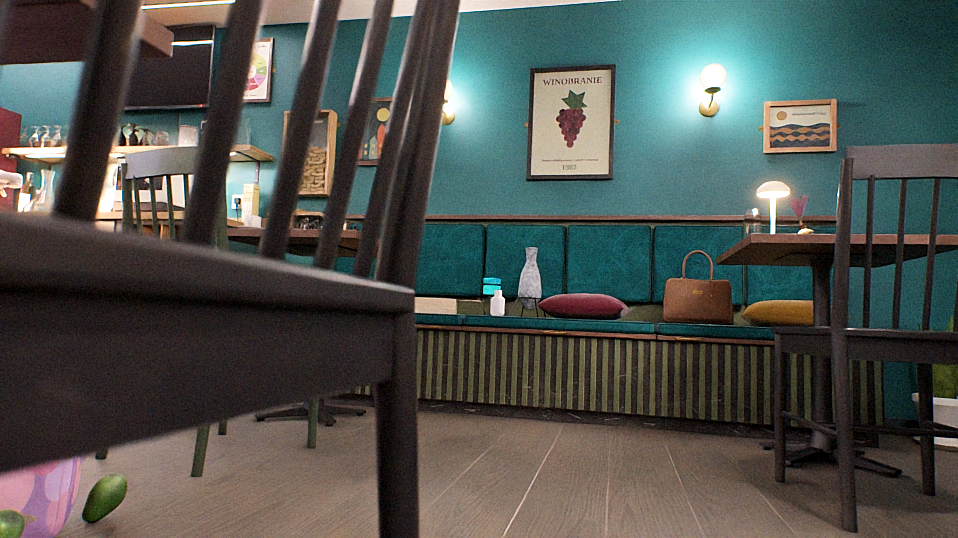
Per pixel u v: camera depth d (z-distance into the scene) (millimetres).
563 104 3364
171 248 224
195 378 255
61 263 179
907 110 3005
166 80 3862
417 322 2906
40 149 3811
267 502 1419
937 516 1570
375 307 424
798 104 3092
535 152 3373
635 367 2691
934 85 2991
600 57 3355
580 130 3330
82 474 1606
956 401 2513
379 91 3622
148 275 212
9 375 177
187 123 3886
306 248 2620
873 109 3038
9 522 1032
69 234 182
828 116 3069
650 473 1862
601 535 1290
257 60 3809
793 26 3155
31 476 1096
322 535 1221
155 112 3944
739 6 3222
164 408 238
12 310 177
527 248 3022
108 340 211
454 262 3326
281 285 298
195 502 1402
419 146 505
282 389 324
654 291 3091
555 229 3224
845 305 1472
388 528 479
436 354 2891
